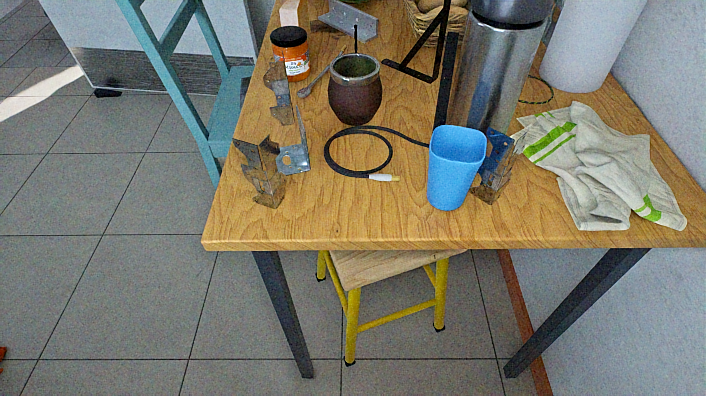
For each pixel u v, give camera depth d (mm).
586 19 595
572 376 895
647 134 603
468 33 429
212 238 491
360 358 1119
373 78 566
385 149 593
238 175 563
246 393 1064
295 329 810
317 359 1120
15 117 1907
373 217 508
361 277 786
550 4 388
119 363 1123
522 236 483
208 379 1090
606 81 699
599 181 497
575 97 670
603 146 555
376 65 577
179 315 1216
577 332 872
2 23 2591
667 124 613
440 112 609
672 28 602
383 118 643
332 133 621
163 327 1191
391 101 673
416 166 568
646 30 656
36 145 1765
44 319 1216
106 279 1305
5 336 1183
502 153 453
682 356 589
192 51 1794
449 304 1221
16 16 2657
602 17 581
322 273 1237
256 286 1276
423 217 506
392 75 727
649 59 650
